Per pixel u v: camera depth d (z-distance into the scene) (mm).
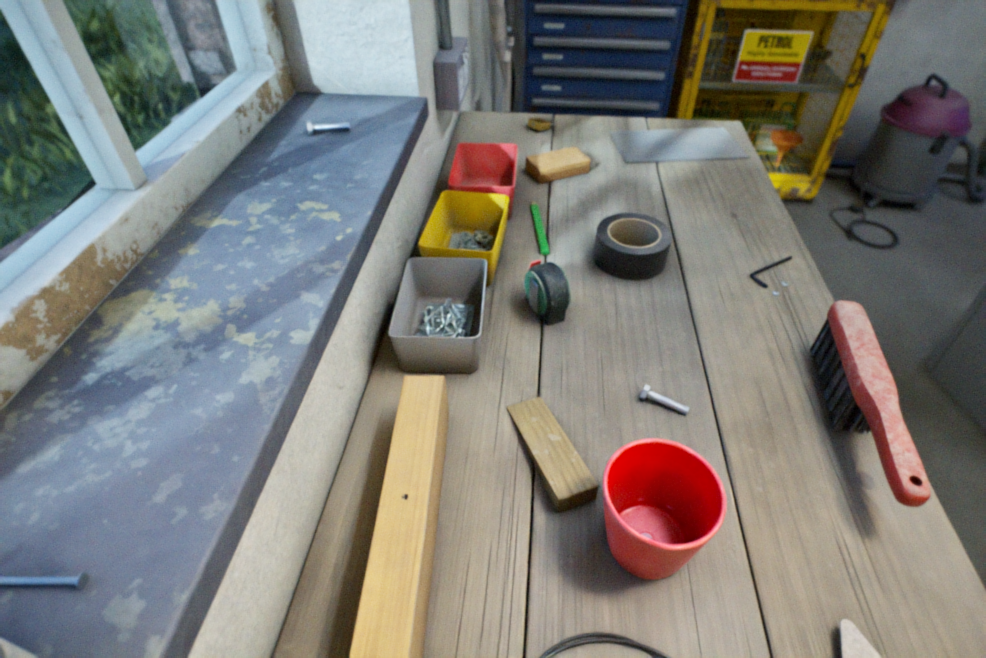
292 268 579
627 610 514
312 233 625
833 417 669
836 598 523
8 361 449
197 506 385
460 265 791
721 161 1155
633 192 1061
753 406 689
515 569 540
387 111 868
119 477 400
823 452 641
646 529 562
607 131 1253
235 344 498
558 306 765
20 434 426
